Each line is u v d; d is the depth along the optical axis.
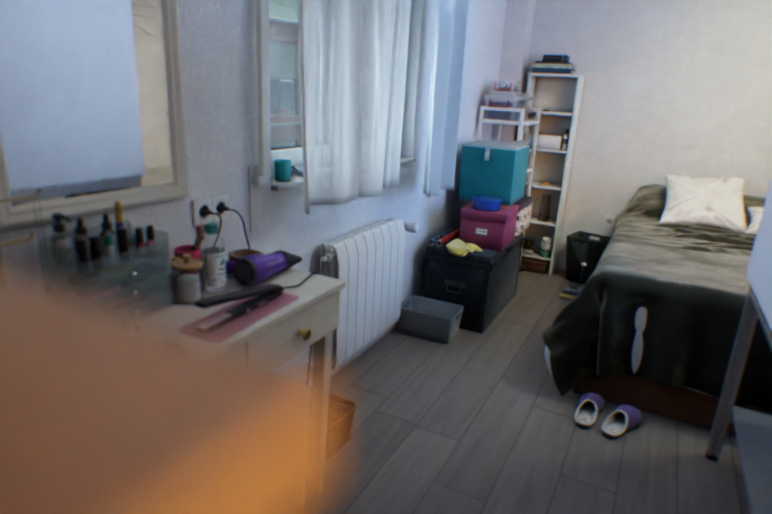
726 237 3.048
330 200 2.047
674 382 2.306
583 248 4.016
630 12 3.764
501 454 2.107
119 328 0.105
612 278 2.375
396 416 2.313
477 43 3.562
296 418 0.083
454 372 2.703
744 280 2.399
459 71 2.679
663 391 2.395
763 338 2.150
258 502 0.078
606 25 3.848
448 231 3.392
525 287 3.964
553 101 4.106
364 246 2.422
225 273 1.502
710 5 3.555
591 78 3.971
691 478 2.035
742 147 3.658
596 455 2.134
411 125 2.929
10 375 0.087
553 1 3.964
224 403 0.082
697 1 3.581
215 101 1.641
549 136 4.017
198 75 1.566
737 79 3.583
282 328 1.416
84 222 1.336
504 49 4.034
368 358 2.795
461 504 1.840
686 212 3.403
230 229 1.799
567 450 2.154
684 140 3.800
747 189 3.702
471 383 2.610
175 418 0.078
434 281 3.210
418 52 2.816
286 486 0.084
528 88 3.990
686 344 2.280
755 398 2.180
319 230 2.280
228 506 0.072
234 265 1.543
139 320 0.109
